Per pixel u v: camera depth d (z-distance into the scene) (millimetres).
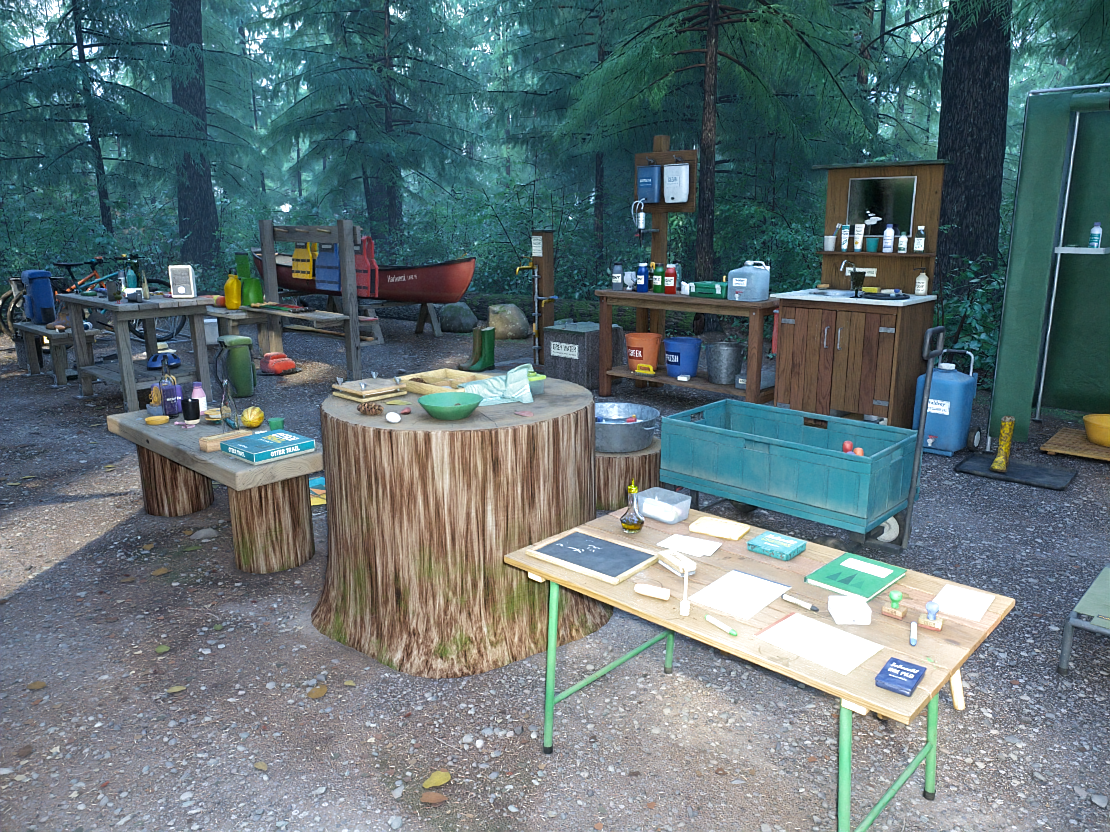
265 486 3129
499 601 2526
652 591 1811
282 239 7420
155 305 5619
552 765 2080
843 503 2952
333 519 2668
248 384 6340
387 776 2043
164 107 14716
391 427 2420
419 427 2418
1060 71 35787
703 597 1815
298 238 7230
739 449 3213
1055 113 4231
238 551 3219
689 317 9431
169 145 15529
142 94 14748
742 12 9021
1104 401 5208
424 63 15793
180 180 16996
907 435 3237
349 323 6747
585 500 2735
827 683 1485
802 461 3035
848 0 13713
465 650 2497
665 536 2169
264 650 2640
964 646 1609
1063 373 5336
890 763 2080
